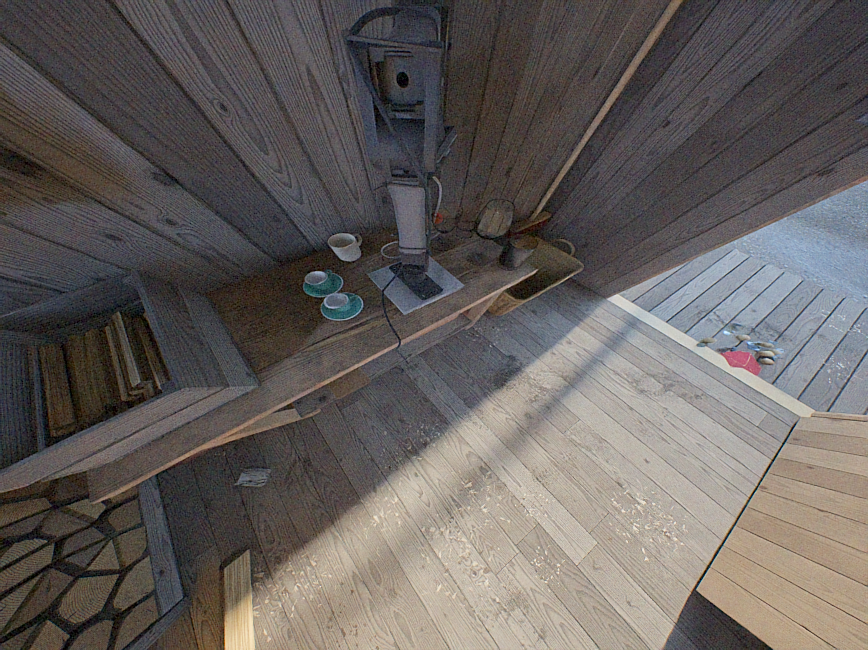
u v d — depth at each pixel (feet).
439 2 0.865
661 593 2.571
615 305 4.689
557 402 3.666
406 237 1.401
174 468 3.174
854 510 2.419
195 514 2.915
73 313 1.462
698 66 2.196
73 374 1.304
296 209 1.811
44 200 1.101
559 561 2.703
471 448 3.318
